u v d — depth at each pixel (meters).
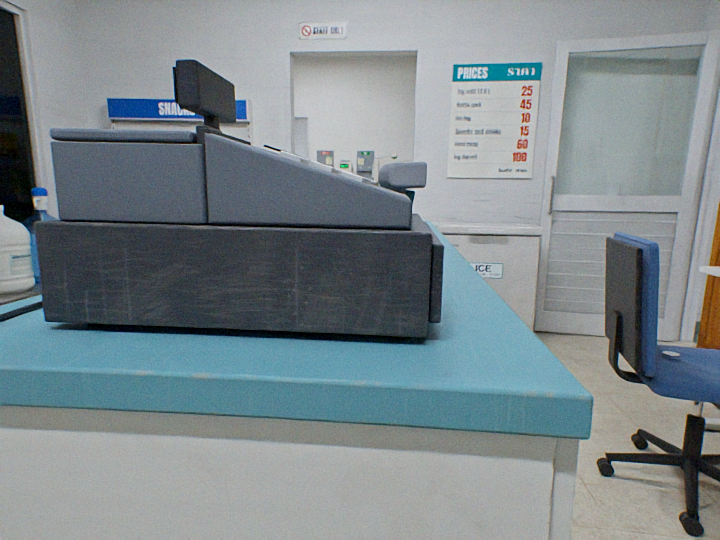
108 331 0.453
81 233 0.432
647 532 1.477
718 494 1.677
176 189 0.427
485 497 0.359
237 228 0.418
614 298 1.710
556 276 3.439
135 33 3.567
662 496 1.652
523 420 0.335
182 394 0.357
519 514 0.358
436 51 3.385
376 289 0.415
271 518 0.380
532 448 0.348
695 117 3.093
